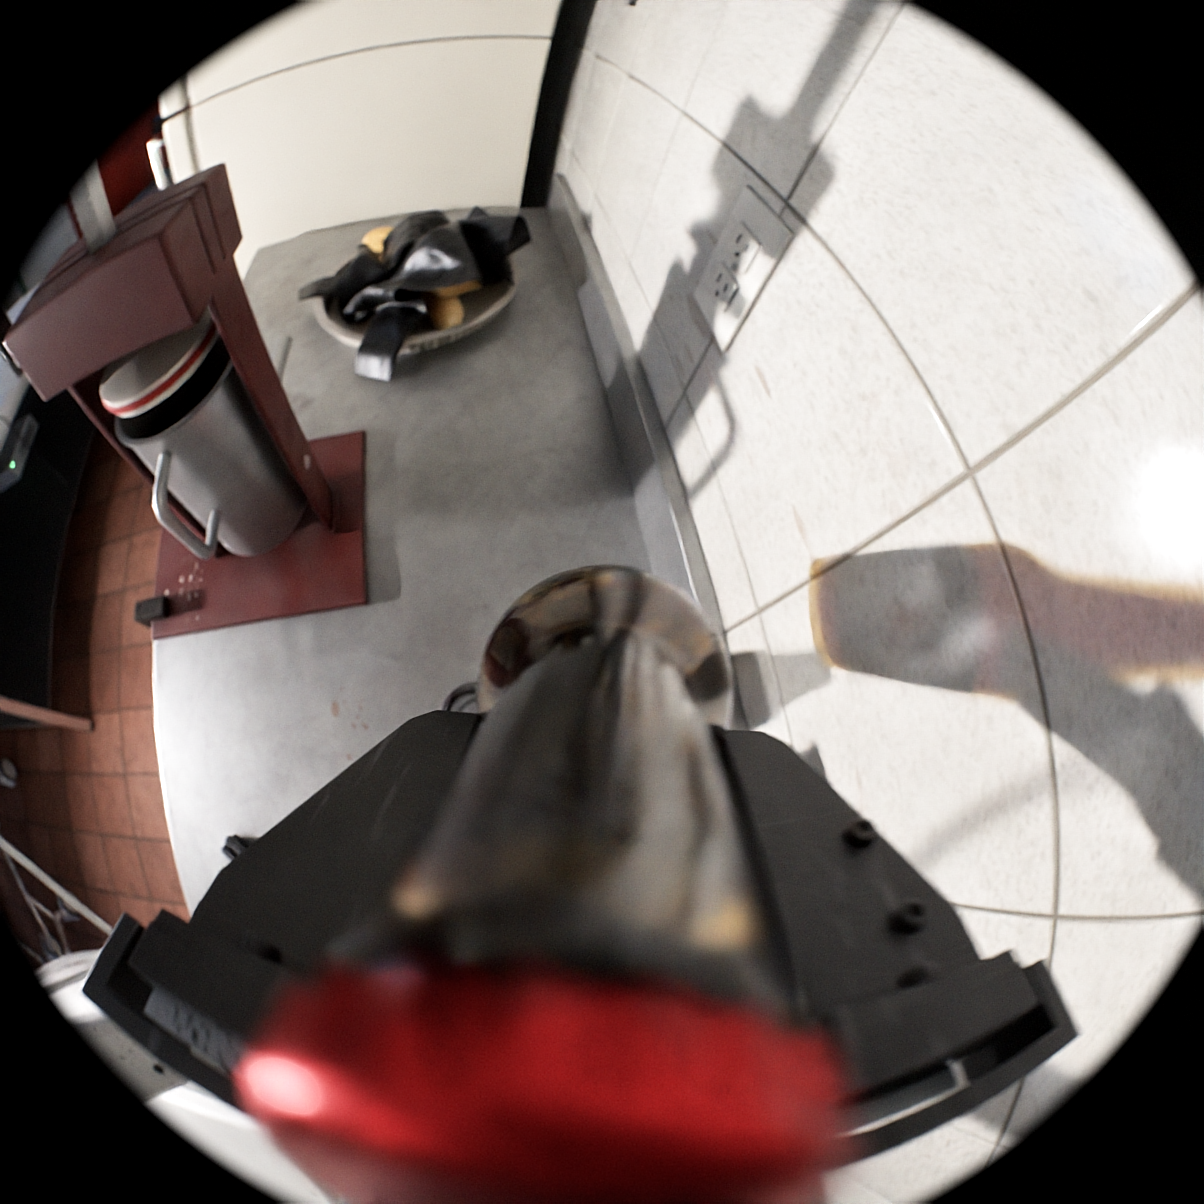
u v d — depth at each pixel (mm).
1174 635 74
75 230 705
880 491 217
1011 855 144
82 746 877
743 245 256
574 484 506
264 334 488
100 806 844
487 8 260
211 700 360
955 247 126
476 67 378
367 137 451
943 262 136
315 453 448
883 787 235
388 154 503
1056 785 127
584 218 560
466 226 501
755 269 257
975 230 112
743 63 172
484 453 496
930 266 144
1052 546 127
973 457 158
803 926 58
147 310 122
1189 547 65
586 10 327
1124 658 97
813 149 171
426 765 88
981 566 164
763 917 66
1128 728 93
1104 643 106
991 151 79
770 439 300
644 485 478
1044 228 80
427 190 608
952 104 77
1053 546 127
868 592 238
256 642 388
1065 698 125
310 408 470
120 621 1045
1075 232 67
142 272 101
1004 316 119
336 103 356
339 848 65
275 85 259
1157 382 63
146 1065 65
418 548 451
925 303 155
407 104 414
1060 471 117
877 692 238
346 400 482
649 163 348
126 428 198
